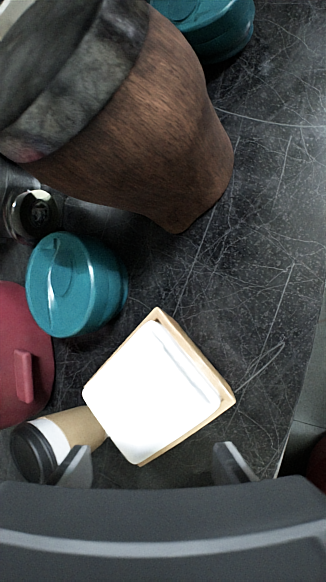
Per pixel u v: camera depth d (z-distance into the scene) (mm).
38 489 70
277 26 210
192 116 144
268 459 223
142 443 247
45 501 64
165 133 138
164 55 116
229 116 240
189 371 210
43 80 100
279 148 220
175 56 121
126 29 98
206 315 255
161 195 189
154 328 225
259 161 229
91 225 323
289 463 960
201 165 187
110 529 56
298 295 215
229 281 244
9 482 71
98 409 259
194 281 261
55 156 131
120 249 302
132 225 294
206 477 253
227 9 175
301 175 212
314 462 733
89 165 139
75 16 97
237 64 234
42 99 101
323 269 205
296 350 216
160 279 278
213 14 179
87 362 328
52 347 350
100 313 255
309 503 59
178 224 250
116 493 71
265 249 228
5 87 118
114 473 312
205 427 255
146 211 216
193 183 198
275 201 223
